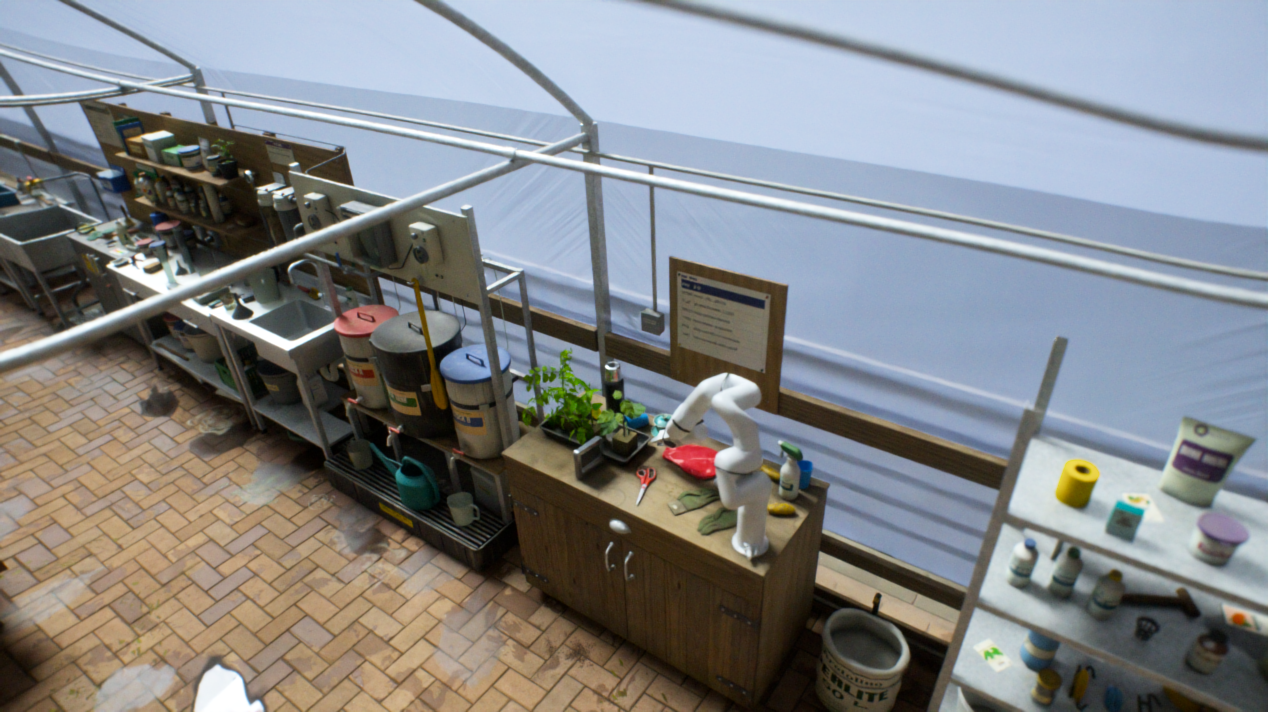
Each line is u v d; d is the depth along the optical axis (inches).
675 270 111.68
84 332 62.88
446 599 137.91
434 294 148.45
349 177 148.98
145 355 218.34
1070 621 82.00
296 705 119.64
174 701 120.35
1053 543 88.80
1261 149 39.90
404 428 146.48
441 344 137.64
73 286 248.42
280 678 123.97
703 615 109.02
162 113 182.10
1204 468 74.80
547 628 131.74
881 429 104.45
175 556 148.56
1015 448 73.35
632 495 110.40
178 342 206.53
